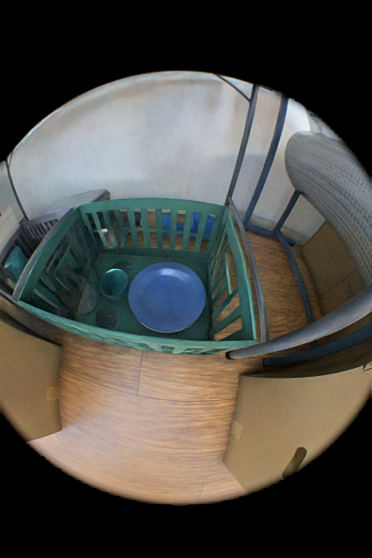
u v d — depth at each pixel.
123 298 0.385
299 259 0.564
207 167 0.411
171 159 0.391
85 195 0.395
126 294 0.363
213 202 0.557
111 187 0.493
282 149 0.237
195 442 0.197
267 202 0.492
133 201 0.286
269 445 0.081
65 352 0.285
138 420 0.226
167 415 0.243
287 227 0.577
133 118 0.204
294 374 0.160
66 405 0.198
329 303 0.372
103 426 0.195
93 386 0.256
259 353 0.201
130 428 0.208
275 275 0.484
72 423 0.167
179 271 0.404
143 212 0.316
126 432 0.199
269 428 0.113
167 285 0.390
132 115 0.189
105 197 0.442
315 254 0.481
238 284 0.210
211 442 0.196
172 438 0.204
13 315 0.284
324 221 0.436
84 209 0.288
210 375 0.305
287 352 0.333
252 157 0.325
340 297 0.310
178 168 0.427
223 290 0.284
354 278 0.234
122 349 0.321
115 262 0.445
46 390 0.167
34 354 0.170
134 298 0.349
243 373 0.307
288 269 0.512
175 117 0.217
